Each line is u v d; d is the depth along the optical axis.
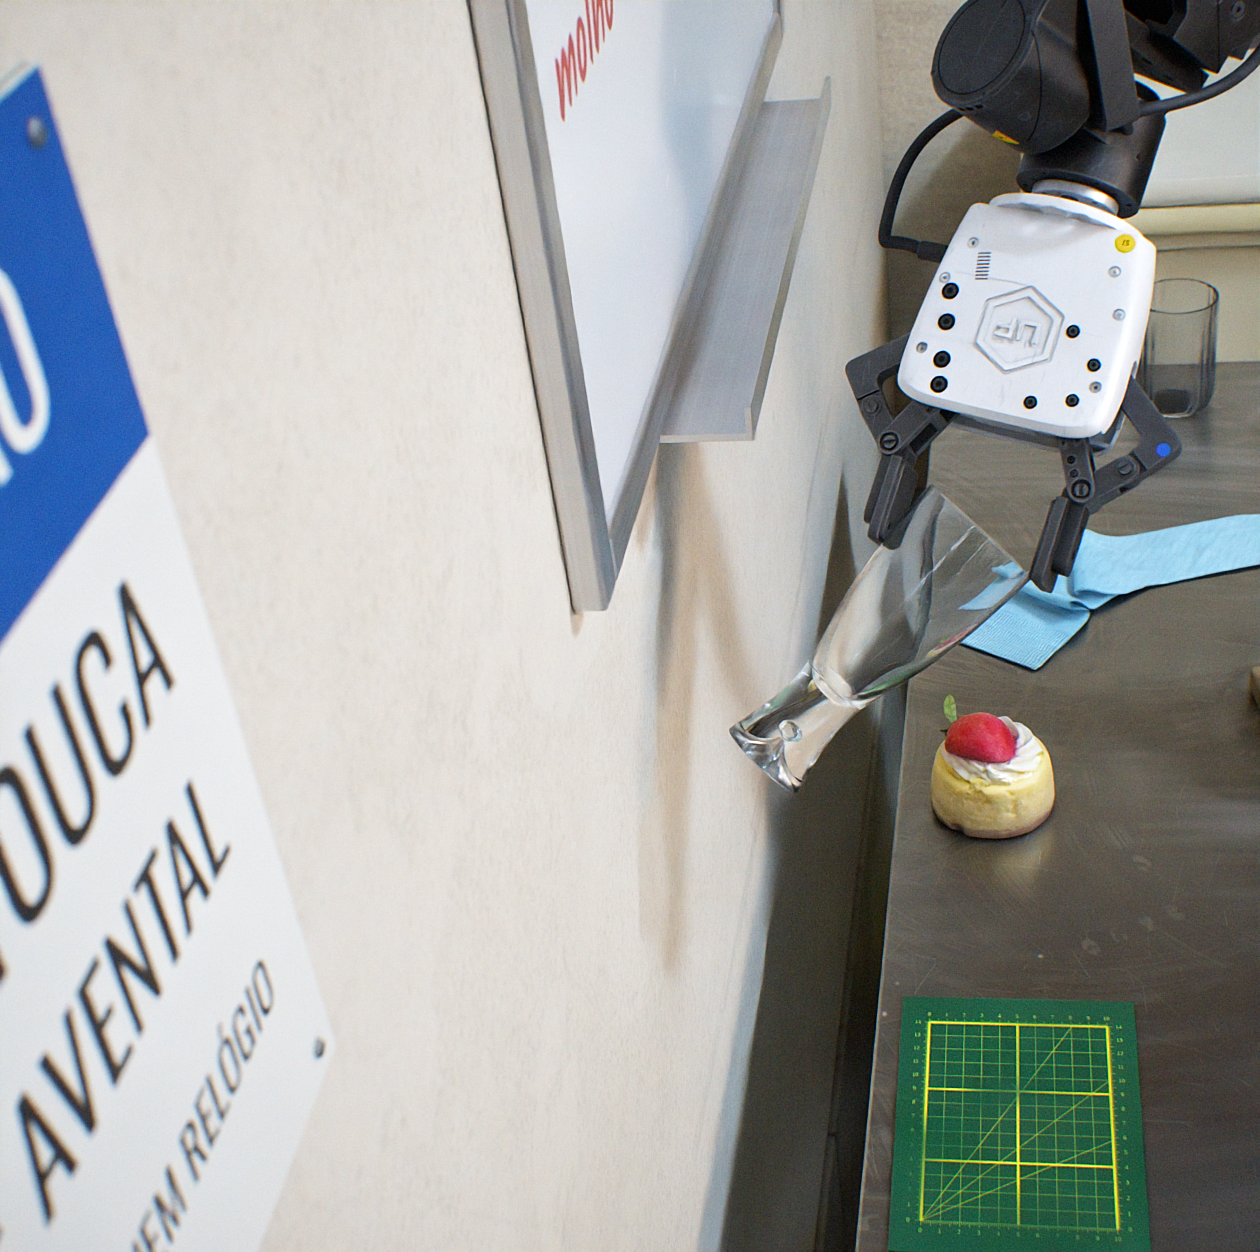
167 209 0.454
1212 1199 1.035
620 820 0.926
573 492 0.797
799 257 1.584
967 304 0.918
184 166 0.463
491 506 0.715
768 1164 1.403
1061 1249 1.018
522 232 0.733
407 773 0.621
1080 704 1.379
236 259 0.492
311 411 0.542
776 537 1.450
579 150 0.801
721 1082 1.206
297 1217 0.530
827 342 1.780
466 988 0.683
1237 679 1.380
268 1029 0.503
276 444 0.517
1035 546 1.543
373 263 0.591
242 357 0.496
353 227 0.574
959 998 1.167
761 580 1.375
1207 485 1.583
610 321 0.857
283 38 0.522
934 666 1.435
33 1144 0.387
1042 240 0.911
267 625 0.511
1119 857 1.251
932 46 2.267
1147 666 1.404
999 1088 1.109
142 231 0.441
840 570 1.884
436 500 0.651
